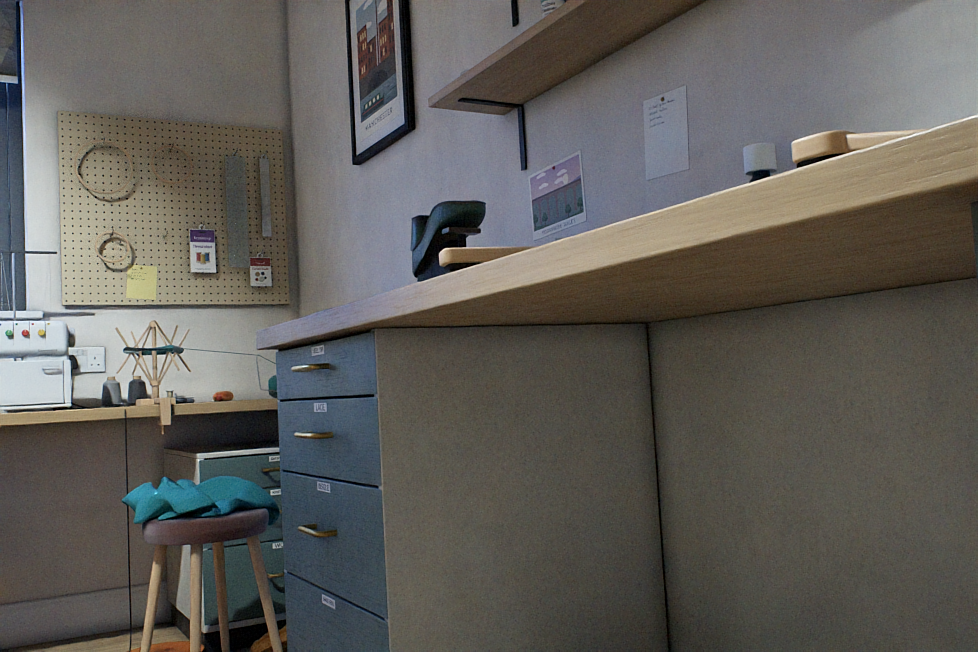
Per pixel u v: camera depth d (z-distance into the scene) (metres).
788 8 1.446
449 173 2.468
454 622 1.489
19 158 3.326
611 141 1.847
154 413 2.702
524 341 1.599
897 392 1.268
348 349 1.568
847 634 1.346
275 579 2.877
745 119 1.529
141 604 3.228
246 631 2.871
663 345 1.693
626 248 0.840
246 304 3.514
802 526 1.416
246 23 3.612
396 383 1.477
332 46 3.238
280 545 2.894
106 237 3.273
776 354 1.457
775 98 1.472
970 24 1.185
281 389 1.908
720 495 1.570
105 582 3.193
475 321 1.458
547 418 1.608
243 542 2.840
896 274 1.081
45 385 2.752
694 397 1.623
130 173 3.331
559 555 1.595
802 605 1.418
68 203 3.223
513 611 1.542
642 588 1.673
